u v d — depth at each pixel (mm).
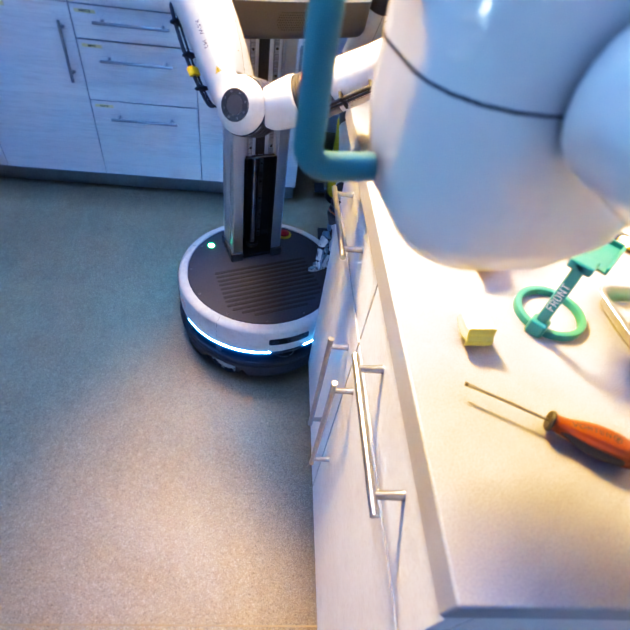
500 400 399
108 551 1083
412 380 405
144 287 1693
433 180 207
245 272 1418
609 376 430
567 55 158
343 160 241
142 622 995
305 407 1411
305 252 1514
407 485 456
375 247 559
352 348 766
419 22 187
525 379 417
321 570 934
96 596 1019
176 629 992
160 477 1218
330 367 982
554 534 323
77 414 1318
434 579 324
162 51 1645
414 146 205
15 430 1266
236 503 1191
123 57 1659
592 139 156
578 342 457
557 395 408
